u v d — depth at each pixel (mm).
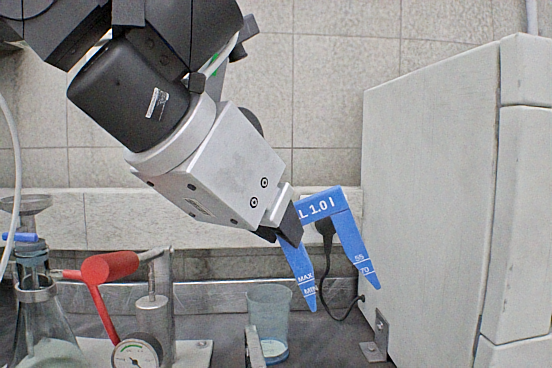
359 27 641
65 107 604
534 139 252
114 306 629
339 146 660
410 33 652
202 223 597
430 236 387
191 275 657
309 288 356
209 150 226
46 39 181
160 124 212
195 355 505
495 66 277
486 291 288
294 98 643
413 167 427
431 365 375
